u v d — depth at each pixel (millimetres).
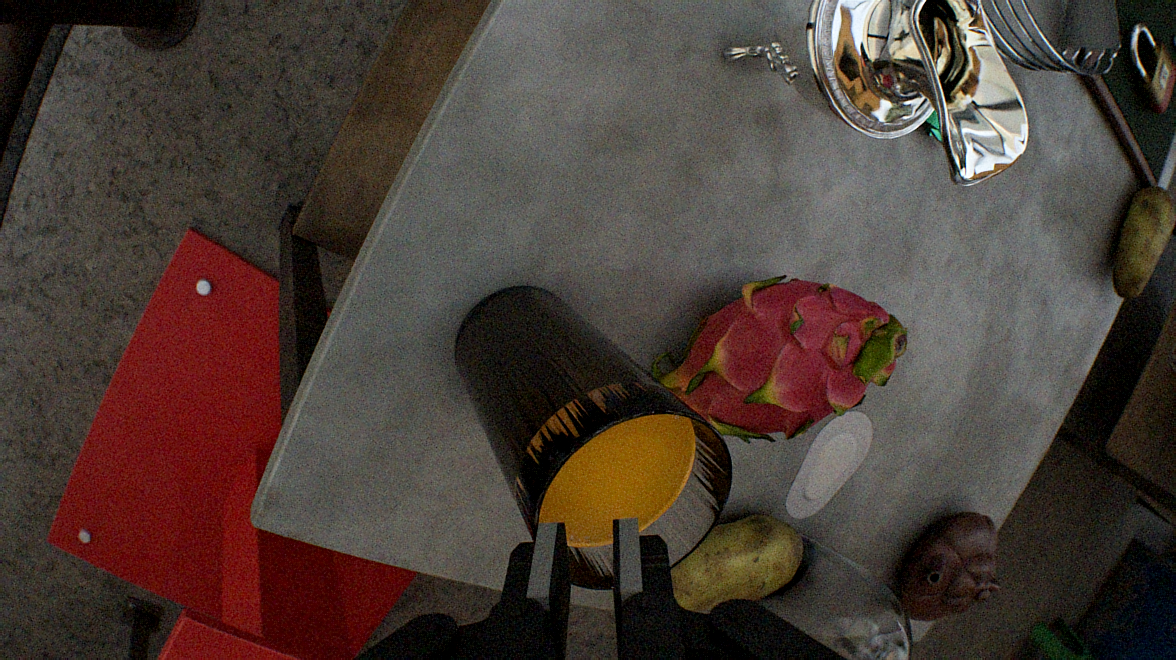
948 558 500
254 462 859
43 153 680
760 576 403
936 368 470
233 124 761
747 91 345
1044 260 484
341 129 681
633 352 372
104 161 715
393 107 689
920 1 226
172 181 755
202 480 874
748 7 329
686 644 143
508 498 376
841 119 275
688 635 146
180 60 712
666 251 359
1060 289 506
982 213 437
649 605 148
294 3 738
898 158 394
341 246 718
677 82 330
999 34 367
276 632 604
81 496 814
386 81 678
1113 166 489
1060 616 2259
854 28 251
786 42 274
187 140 746
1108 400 1746
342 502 343
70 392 780
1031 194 453
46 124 671
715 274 374
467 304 332
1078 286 517
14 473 777
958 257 441
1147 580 2226
